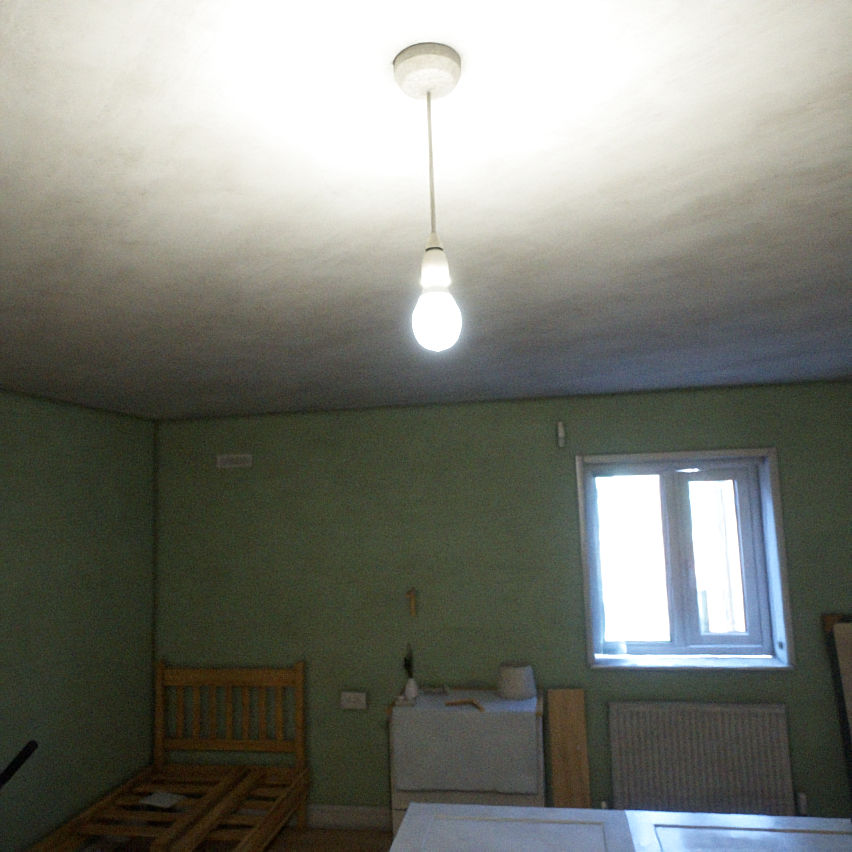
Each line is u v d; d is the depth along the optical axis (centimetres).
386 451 421.5
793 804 357.2
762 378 368.0
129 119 103.2
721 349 288.0
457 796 350.3
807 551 376.4
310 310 208.4
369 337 245.2
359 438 425.2
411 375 322.7
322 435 429.3
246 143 111.2
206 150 112.9
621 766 372.7
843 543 373.8
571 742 380.6
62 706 350.5
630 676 384.8
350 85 96.7
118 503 405.3
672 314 228.2
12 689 318.8
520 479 406.2
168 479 443.5
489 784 345.9
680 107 105.2
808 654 371.0
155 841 316.9
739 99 103.6
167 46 87.2
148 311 203.4
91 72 91.8
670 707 371.1
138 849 385.0
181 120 103.9
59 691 348.9
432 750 352.1
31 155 112.6
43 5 79.4
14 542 324.8
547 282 189.2
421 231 150.2
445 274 88.2
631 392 400.8
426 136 111.0
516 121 107.5
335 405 412.8
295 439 432.0
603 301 209.9
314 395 371.9
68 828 342.7
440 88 92.1
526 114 105.6
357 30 85.5
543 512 402.0
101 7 80.1
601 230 153.2
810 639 371.6
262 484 432.5
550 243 160.0
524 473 406.2
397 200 134.3
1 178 119.9
